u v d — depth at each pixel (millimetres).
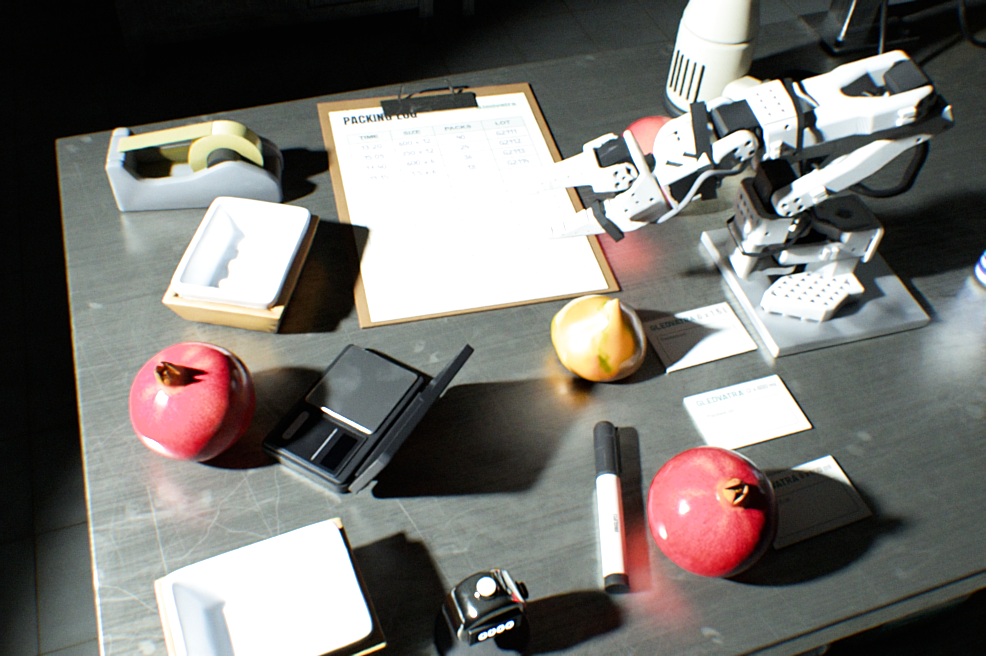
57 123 2243
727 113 709
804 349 814
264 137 978
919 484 735
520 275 858
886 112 690
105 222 885
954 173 991
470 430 749
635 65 1096
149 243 869
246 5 2309
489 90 1045
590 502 711
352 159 955
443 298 835
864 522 710
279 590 630
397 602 651
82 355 780
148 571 658
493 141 984
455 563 673
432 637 636
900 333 838
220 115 999
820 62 1118
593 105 1041
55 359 1781
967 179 986
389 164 952
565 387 781
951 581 682
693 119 717
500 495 711
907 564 689
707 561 631
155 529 680
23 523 1555
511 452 737
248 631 610
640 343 771
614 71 1086
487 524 694
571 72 1081
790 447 752
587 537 691
